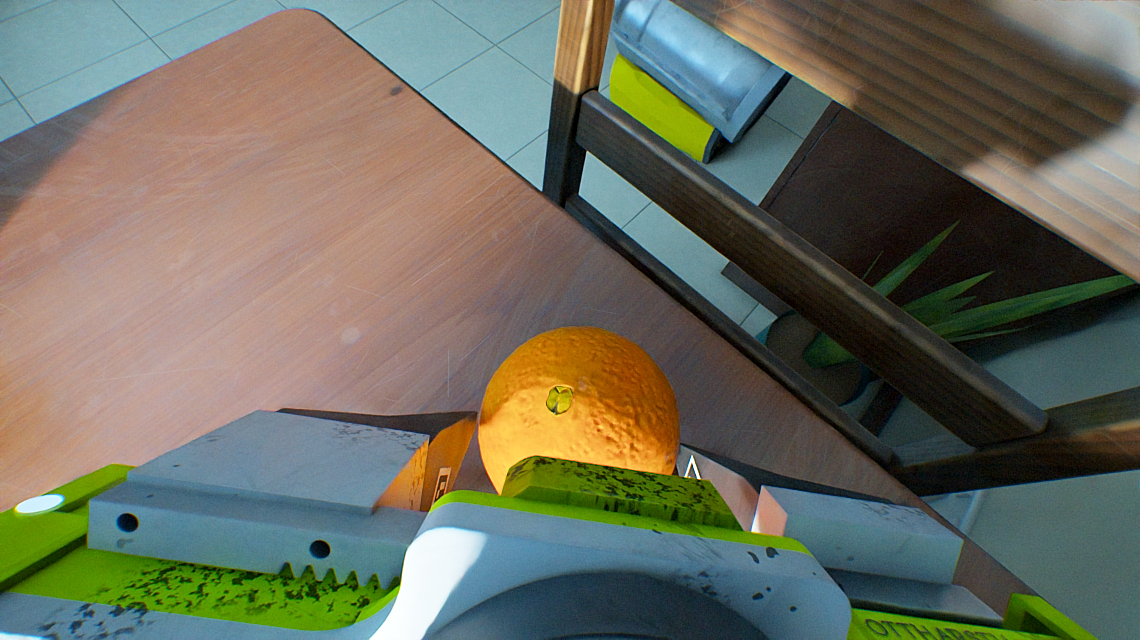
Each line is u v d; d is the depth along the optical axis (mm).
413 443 87
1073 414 226
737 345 367
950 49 168
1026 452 240
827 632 51
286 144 263
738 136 1082
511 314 223
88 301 217
